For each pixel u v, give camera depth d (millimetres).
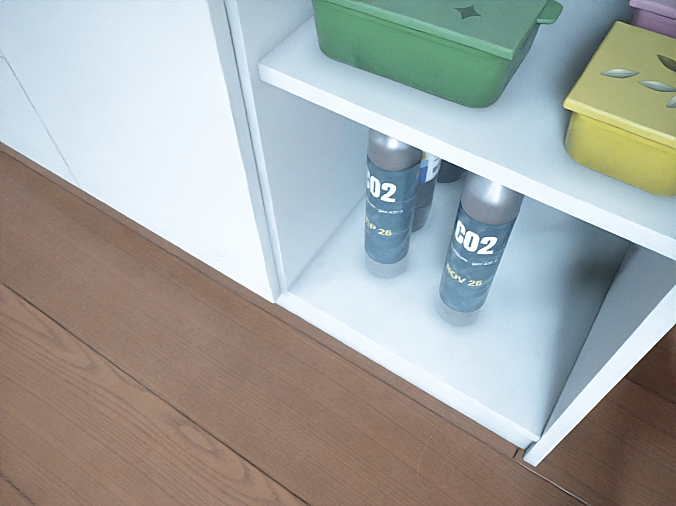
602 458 739
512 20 410
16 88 777
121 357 835
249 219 652
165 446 760
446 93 455
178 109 567
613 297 687
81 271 924
